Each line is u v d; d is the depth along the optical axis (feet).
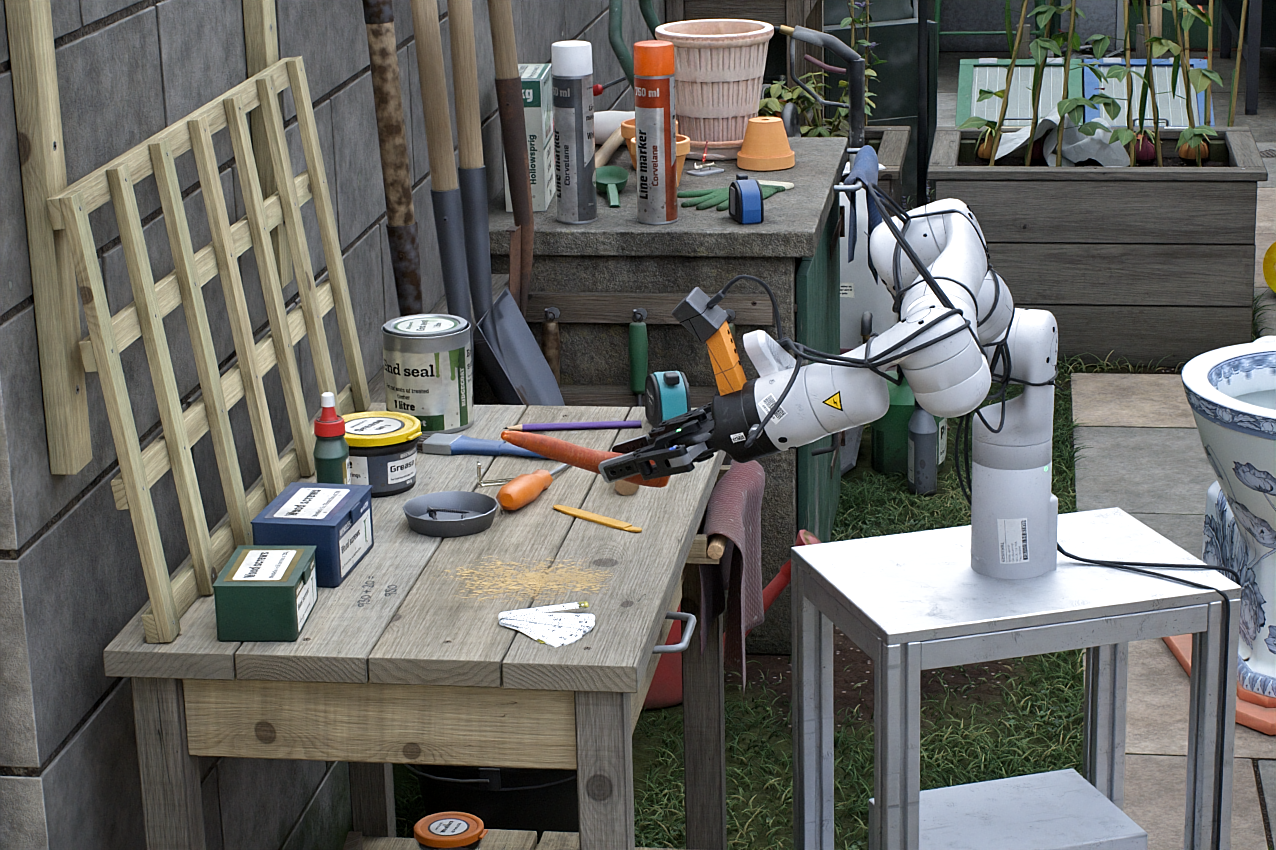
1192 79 19.661
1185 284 19.898
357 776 11.136
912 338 7.920
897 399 17.609
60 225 7.944
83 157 8.482
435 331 10.318
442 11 13.628
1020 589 10.289
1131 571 10.450
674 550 9.040
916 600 10.202
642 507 9.485
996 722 13.740
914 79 24.508
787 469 14.404
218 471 9.967
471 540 9.190
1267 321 21.321
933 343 7.906
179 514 9.526
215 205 9.191
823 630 10.826
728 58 15.580
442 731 8.324
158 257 9.234
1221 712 10.423
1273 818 12.621
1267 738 13.510
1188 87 19.863
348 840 9.167
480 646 8.237
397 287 11.380
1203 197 19.682
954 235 8.715
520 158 13.598
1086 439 18.432
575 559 8.978
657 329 14.268
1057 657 14.623
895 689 9.960
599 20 18.565
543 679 8.102
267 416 9.478
